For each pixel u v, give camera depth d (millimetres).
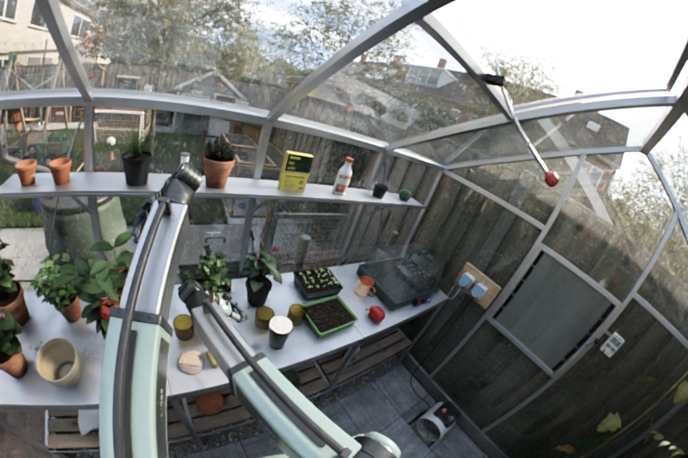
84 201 665
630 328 802
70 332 473
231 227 1614
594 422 827
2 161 264
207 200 3224
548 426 1086
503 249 1541
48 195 350
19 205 1235
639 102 375
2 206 1041
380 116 2285
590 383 955
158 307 288
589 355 1006
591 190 2111
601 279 994
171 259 343
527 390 1278
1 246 274
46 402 240
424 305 1443
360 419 1397
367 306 1276
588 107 524
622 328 845
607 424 550
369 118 2530
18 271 868
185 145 4954
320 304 1121
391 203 1237
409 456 1204
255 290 881
